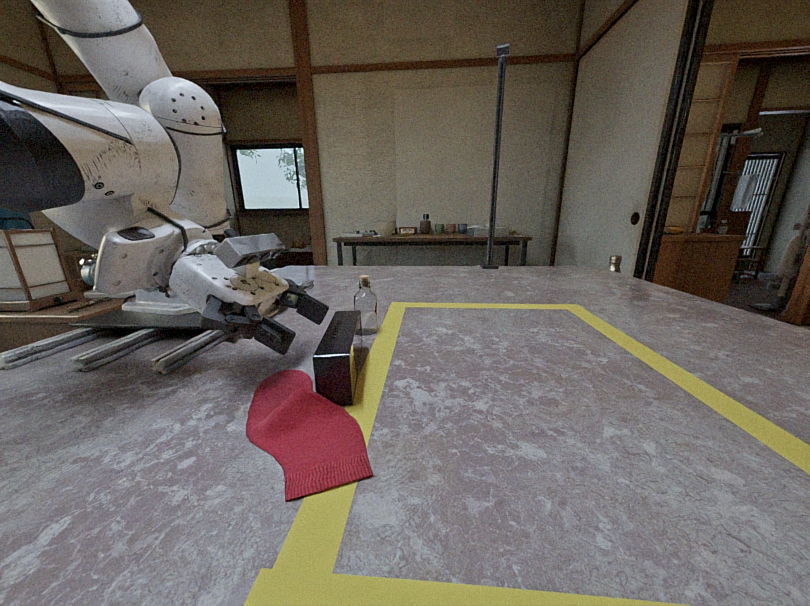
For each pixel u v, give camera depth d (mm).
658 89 1340
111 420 305
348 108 2235
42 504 217
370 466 242
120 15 448
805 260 2383
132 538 193
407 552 181
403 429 285
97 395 348
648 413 304
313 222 2457
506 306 660
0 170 236
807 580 168
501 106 997
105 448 268
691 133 2145
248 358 433
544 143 2210
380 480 230
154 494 222
